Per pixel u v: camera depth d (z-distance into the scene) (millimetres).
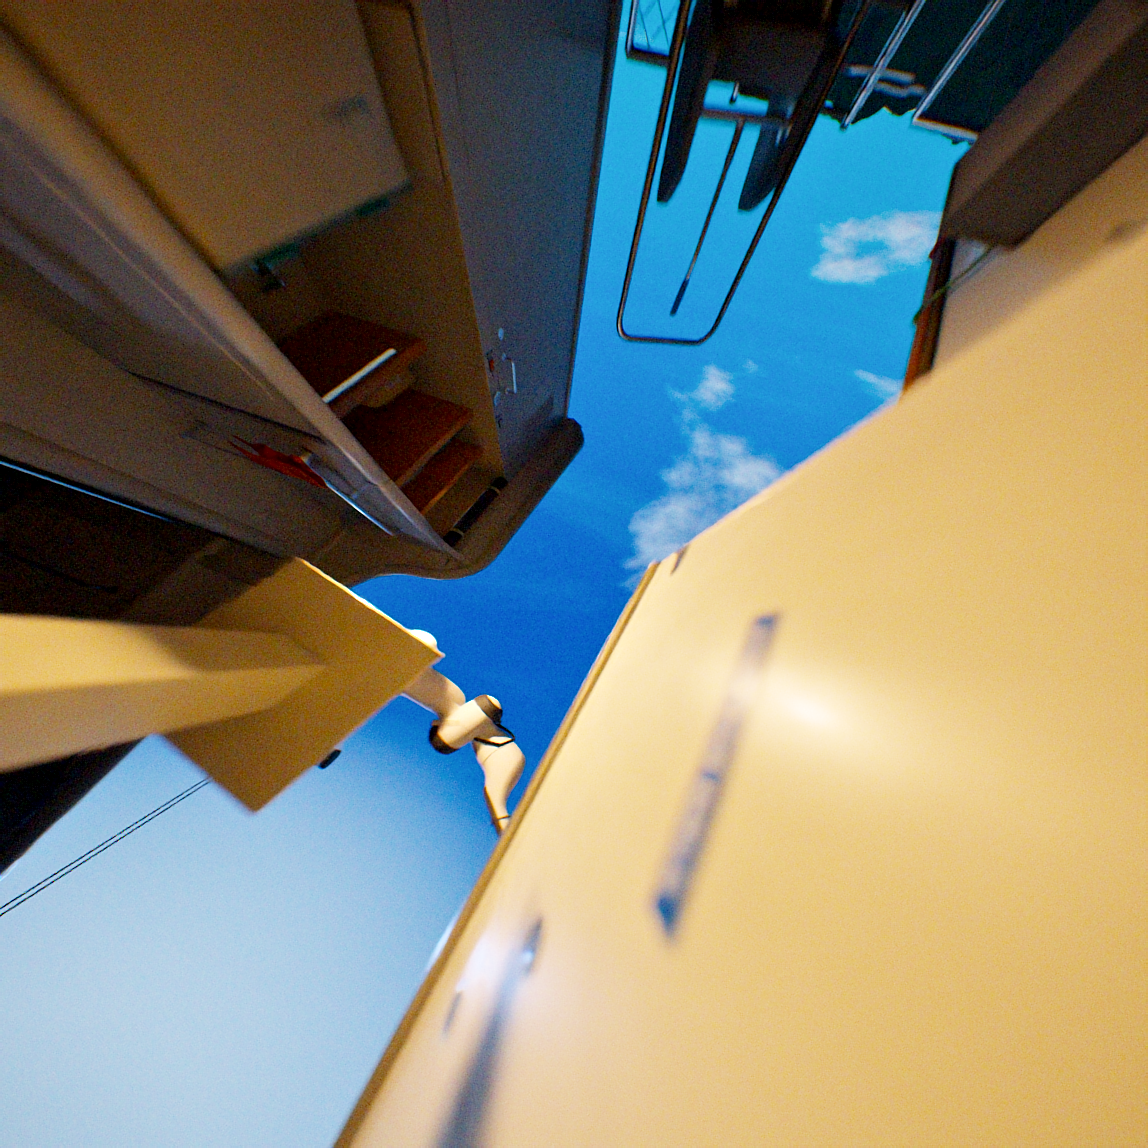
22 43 308
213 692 308
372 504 1212
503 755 778
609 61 832
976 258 501
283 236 521
